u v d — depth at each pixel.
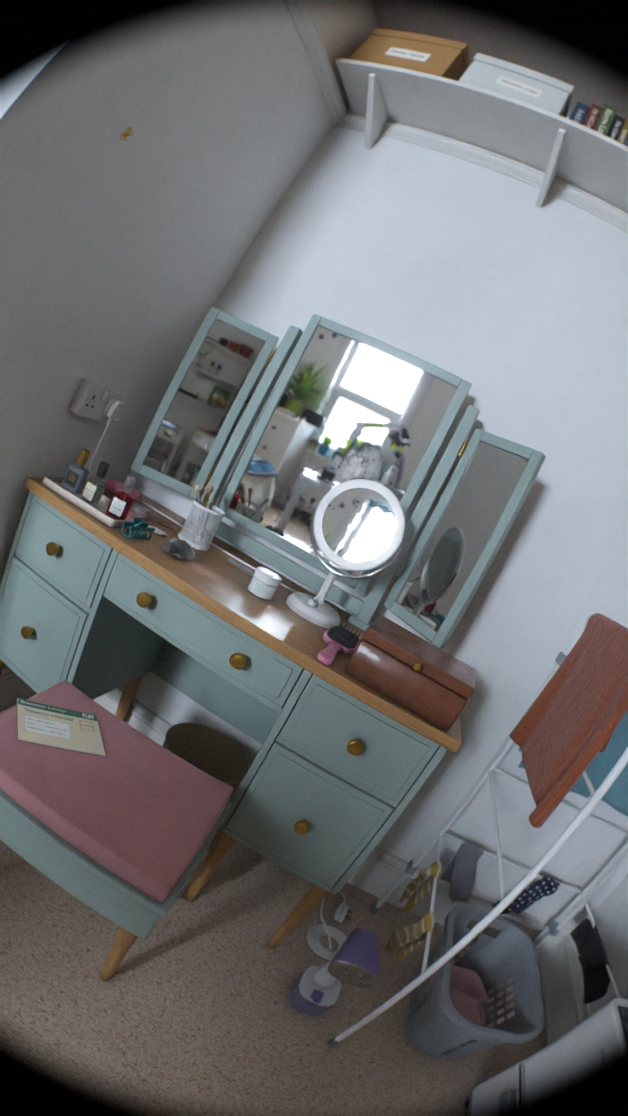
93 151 0.671
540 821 0.709
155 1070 0.560
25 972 0.634
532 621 1.243
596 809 1.223
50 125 0.546
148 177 0.840
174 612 0.972
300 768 0.936
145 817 0.725
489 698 1.282
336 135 1.243
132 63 0.563
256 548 1.330
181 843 0.710
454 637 1.294
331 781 0.926
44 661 1.067
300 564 1.374
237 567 1.225
